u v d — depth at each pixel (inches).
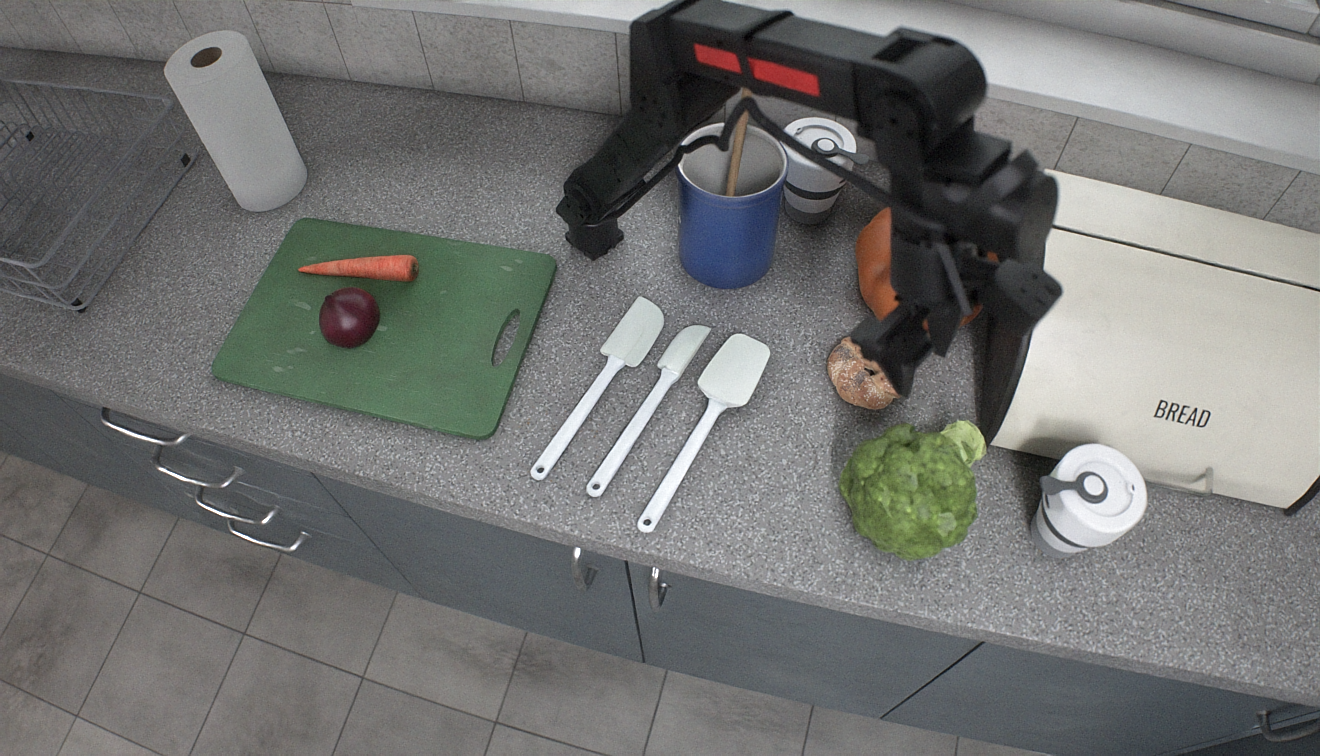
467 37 44.40
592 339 38.53
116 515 72.38
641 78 26.98
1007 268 22.40
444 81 47.70
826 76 21.72
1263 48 37.74
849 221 42.07
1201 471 32.17
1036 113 38.59
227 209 43.94
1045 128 39.15
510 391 37.00
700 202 35.41
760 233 36.95
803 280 40.09
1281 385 29.84
